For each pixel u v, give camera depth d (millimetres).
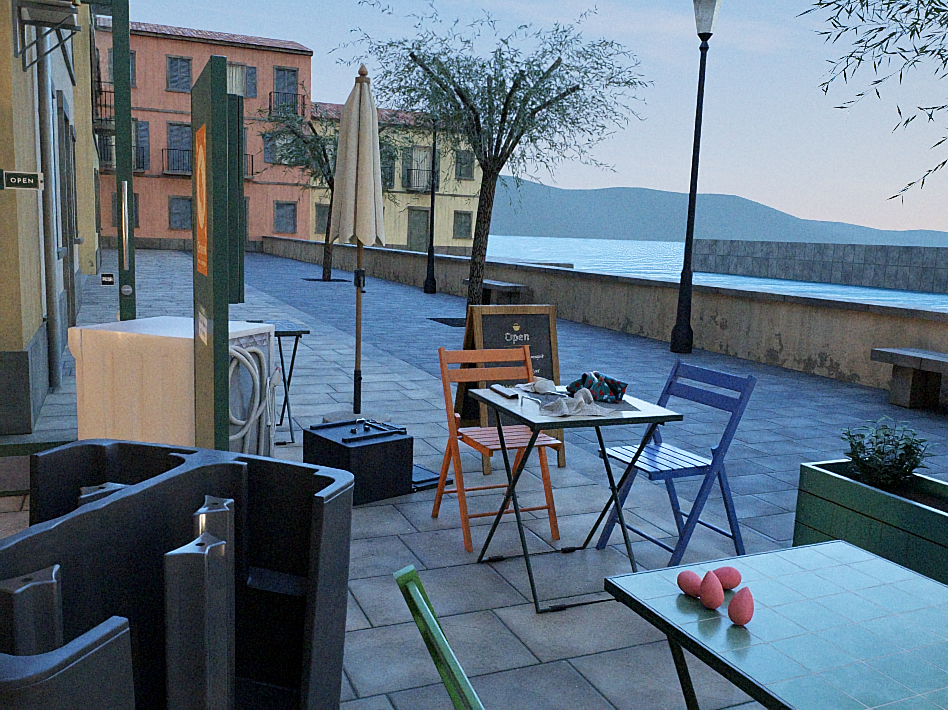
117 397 3503
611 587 1508
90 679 1035
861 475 2831
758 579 1547
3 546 1319
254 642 1865
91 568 1513
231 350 3521
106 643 1057
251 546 1897
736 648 1280
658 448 3504
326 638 1700
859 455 2661
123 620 1091
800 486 2753
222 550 1398
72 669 1003
